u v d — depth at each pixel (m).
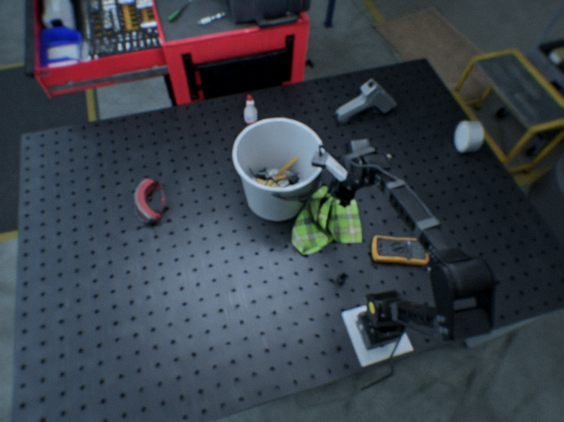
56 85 1.571
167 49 1.500
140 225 1.337
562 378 1.893
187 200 1.391
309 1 1.557
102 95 2.766
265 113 1.607
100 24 1.780
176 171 1.453
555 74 2.202
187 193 1.405
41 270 1.249
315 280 1.251
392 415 1.796
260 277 1.252
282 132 1.303
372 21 3.251
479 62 2.298
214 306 1.202
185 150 1.503
